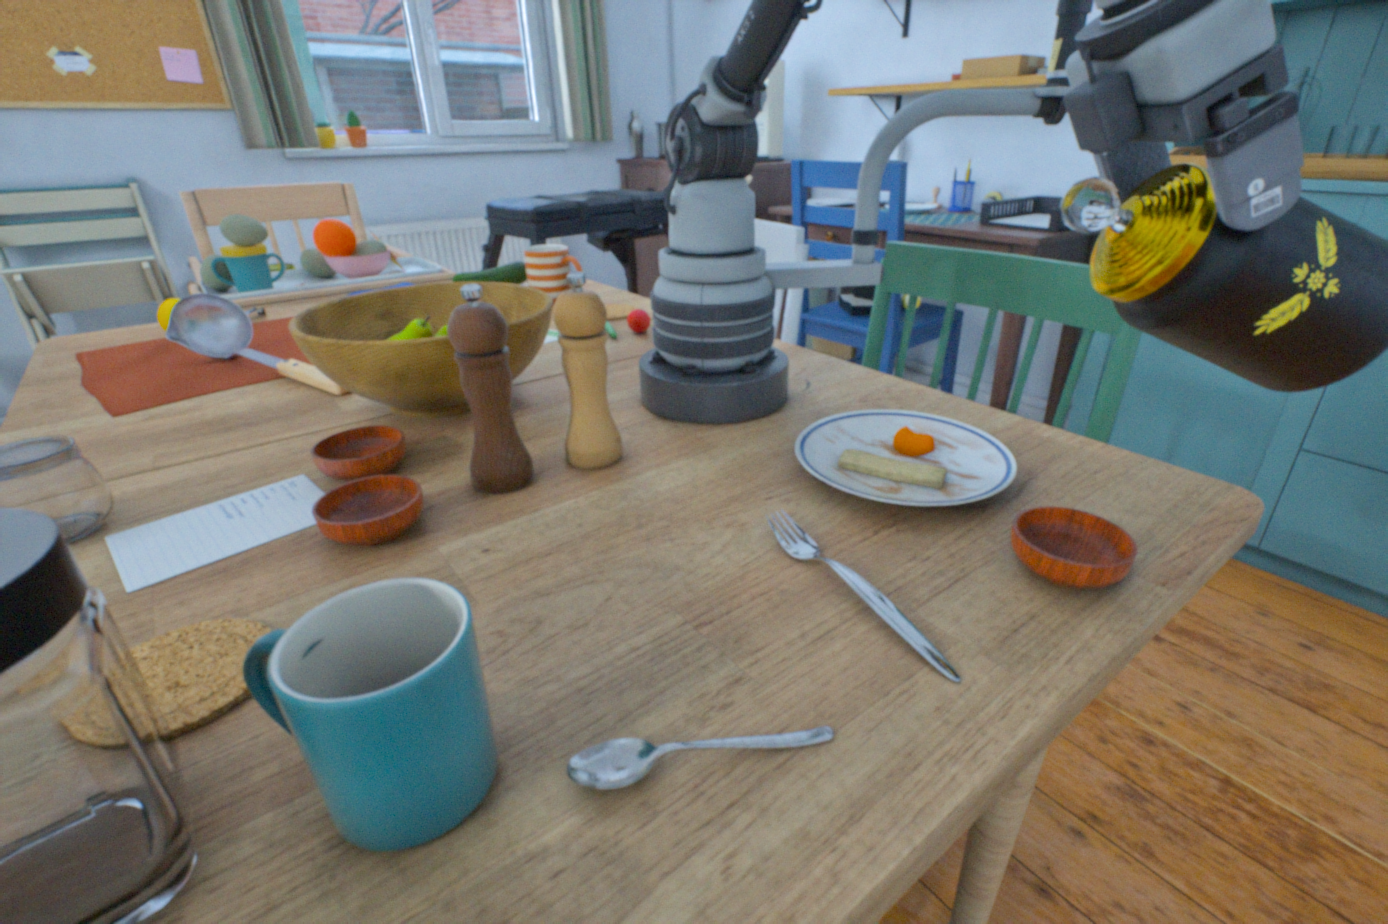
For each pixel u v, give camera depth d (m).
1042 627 0.432
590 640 0.425
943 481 0.594
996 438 0.691
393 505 0.563
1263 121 0.335
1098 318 0.852
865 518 0.554
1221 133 0.338
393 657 0.341
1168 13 0.332
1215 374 1.660
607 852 0.301
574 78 3.149
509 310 0.876
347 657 0.325
